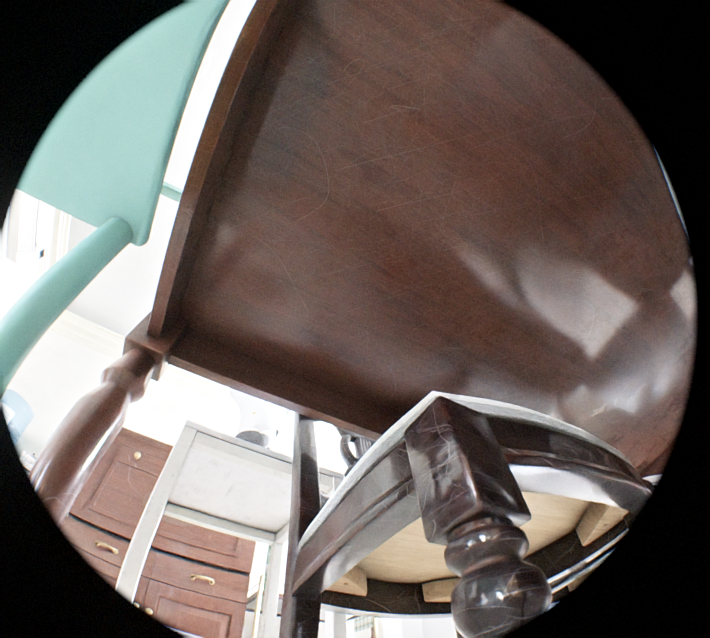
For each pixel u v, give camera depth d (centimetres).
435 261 48.7
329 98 37.1
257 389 51.9
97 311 248.2
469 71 35.4
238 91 30.9
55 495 24.3
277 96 36.8
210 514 79.0
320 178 42.1
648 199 43.0
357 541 27.6
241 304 52.0
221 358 53.1
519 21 31.5
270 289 50.7
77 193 26.1
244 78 30.4
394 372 60.3
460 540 16.7
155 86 22.1
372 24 32.7
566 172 41.6
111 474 144.3
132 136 24.0
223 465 66.9
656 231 45.8
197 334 54.6
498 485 19.0
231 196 43.0
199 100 174.3
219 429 249.9
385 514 24.9
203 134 32.4
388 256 48.1
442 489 19.9
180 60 21.3
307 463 58.2
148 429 217.7
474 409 26.8
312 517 48.3
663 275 50.2
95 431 31.6
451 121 38.6
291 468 65.5
